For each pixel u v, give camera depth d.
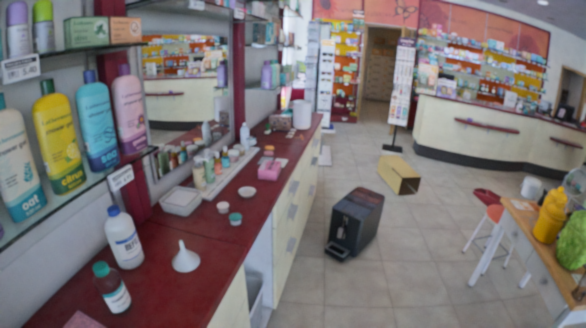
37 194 0.338
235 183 1.126
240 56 1.412
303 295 1.647
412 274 1.799
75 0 0.462
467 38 4.456
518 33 4.033
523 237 1.107
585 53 3.526
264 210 0.953
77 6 0.475
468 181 3.236
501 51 4.155
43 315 0.439
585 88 3.844
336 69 5.142
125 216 0.623
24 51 0.269
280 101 2.366
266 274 1.314
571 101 4.508
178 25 0.902
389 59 7.712
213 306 0.577
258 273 1.326
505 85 4.581
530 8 3.299
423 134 3.855
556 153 3.225
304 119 1.836
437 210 2.590
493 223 2.344
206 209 0.940
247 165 1.295
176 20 0.883
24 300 0.410
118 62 0.632
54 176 0.379
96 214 0.671
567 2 2.225
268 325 1.428
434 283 1.701
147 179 0.894
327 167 3.481
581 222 0.699
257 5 1.142
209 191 1.032
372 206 1.958
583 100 3.963
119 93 0.514
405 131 5.254
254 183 1.133
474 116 3.371
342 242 1.995
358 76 5.368
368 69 8.010
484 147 3.486
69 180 0.407
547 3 2.675
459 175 3.402
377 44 8.047
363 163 3.645
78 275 0.585
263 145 1.554
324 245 2.110
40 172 0.476
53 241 0.519
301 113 1.817
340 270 1.859
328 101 3.429
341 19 4.911
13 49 0.251
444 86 3.493
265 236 1.205
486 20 4.167
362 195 2.121
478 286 1.624
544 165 3.388
